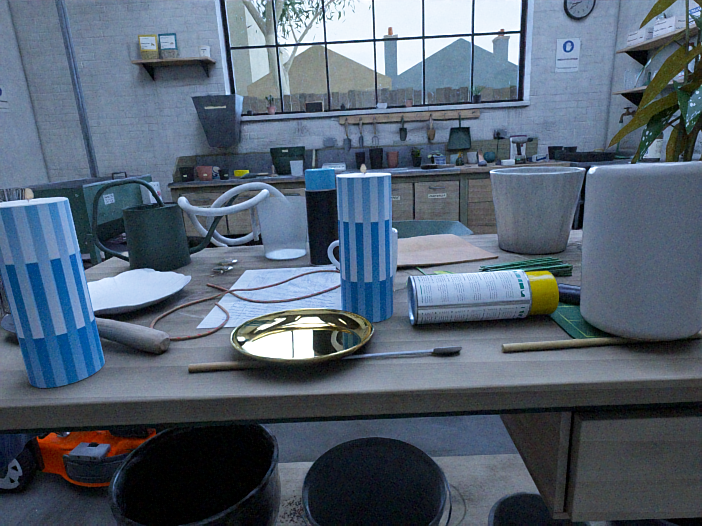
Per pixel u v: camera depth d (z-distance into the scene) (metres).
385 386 0.460
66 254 0.480
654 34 3.438
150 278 0.842
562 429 0.511
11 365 0.552
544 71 4.288
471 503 1.116
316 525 0.768
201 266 0.973
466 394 0.455
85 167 4.557
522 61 4.457
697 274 0.475
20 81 4.267
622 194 0.482
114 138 4.479
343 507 0.984
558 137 4.449
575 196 0.890
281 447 1.735
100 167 4.556
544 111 4.385
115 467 1.501
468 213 3.931
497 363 0.495
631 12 3.956
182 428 1.035
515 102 4.336
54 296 0.474
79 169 4.562
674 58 0.979
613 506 0.517
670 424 0.488
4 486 1.563
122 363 0.541
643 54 3.765
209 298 0.750
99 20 4.195
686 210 0.459
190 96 4.369
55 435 1.640
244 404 0.459
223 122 4.194
